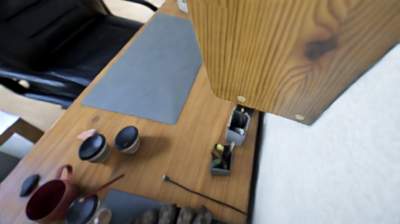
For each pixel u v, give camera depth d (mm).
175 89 896
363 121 225
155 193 668
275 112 354
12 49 938
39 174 674
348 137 245
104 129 770
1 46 912
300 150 384
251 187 817
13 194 639
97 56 1150
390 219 173
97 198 579
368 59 220
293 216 359
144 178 689
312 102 305
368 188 201
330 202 258
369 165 205
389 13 178
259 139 870
